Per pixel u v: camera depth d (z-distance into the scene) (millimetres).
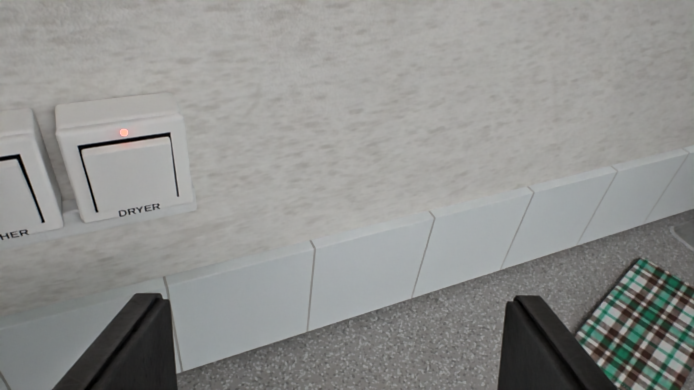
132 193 370
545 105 579
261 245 526
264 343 614
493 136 574
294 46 401
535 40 508
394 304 683
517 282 736
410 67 463
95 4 324
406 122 504
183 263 496
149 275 487
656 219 877
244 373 586
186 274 499
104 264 456
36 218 351
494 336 661
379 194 554
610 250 808
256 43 386
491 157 597
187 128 406
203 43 369
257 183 472
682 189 844
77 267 446
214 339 568
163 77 372
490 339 657
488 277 738
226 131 423
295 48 402
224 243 502
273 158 462
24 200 338
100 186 355
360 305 651
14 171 319
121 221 416
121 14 334
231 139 430
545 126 603
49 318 450
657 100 670
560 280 748
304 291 583
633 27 558
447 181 590
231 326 566
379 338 640
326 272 578
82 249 436
